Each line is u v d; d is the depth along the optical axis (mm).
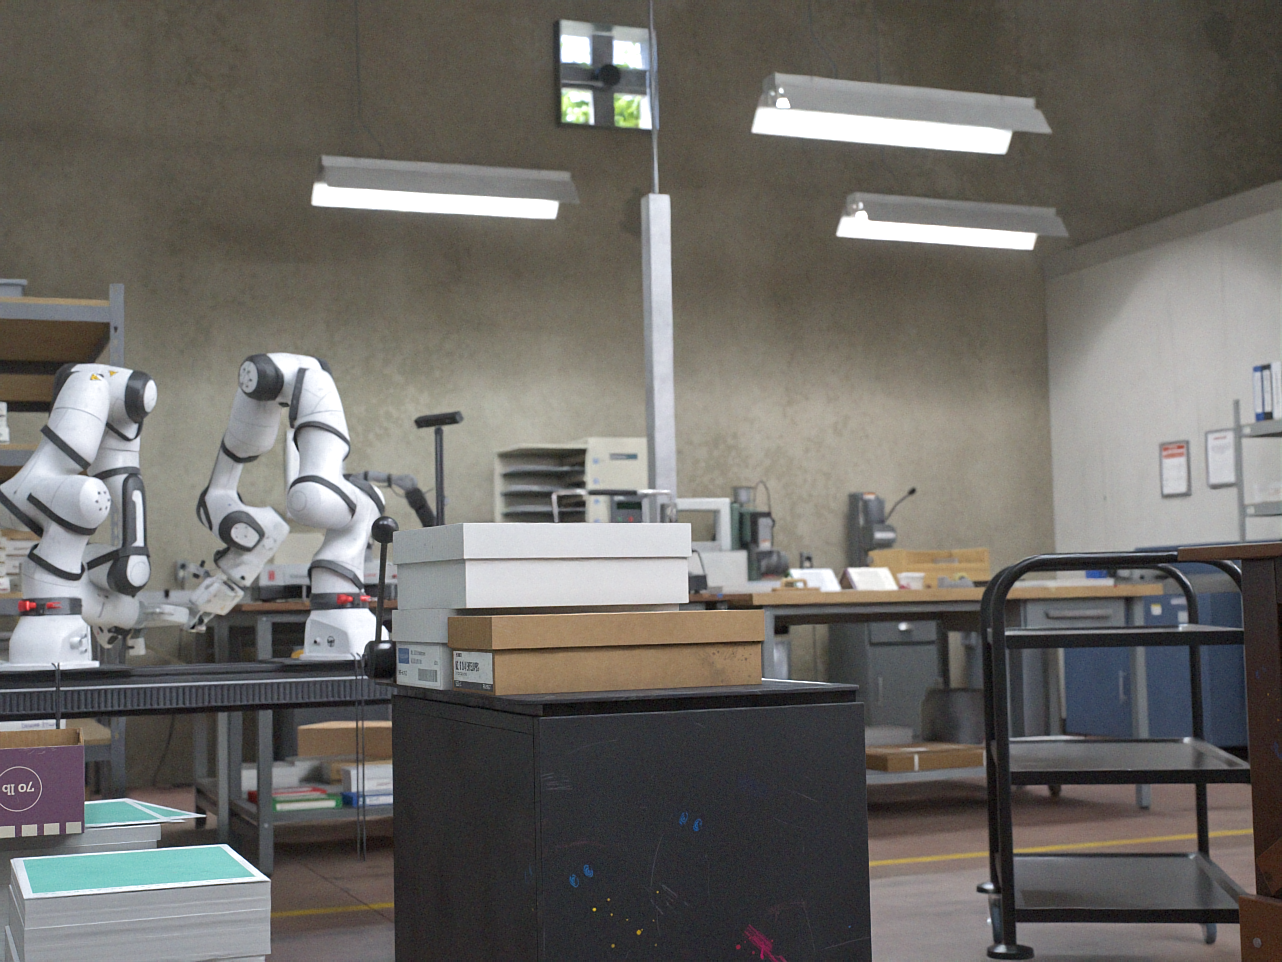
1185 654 9129
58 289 9141
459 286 9942
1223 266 9839
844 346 10823
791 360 10682
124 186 9301
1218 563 3683
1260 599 2977
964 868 5723
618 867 1958
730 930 2002
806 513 10646
